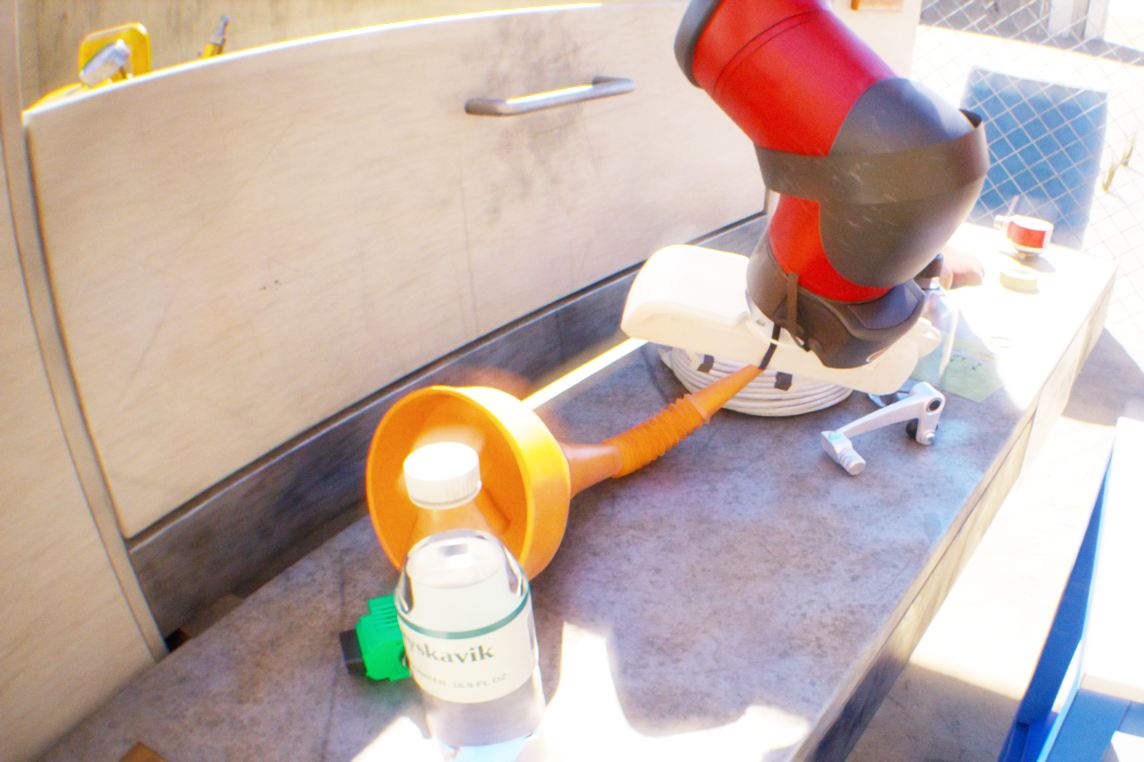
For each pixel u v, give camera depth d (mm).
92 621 462
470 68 603
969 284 1220
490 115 615
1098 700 592
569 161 761
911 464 802
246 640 539
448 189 643
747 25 421
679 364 853
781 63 422
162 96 384
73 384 411
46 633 427
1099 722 603
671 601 622
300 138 495
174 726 467
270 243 511
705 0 425
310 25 1258
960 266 1215
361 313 614
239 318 511
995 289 1215
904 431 850
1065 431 2078
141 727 460
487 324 752
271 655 531
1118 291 3013
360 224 577
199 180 437
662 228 944
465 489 374
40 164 330
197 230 452
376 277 613
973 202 453
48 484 406
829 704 560
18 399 370
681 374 852
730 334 617
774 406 830
